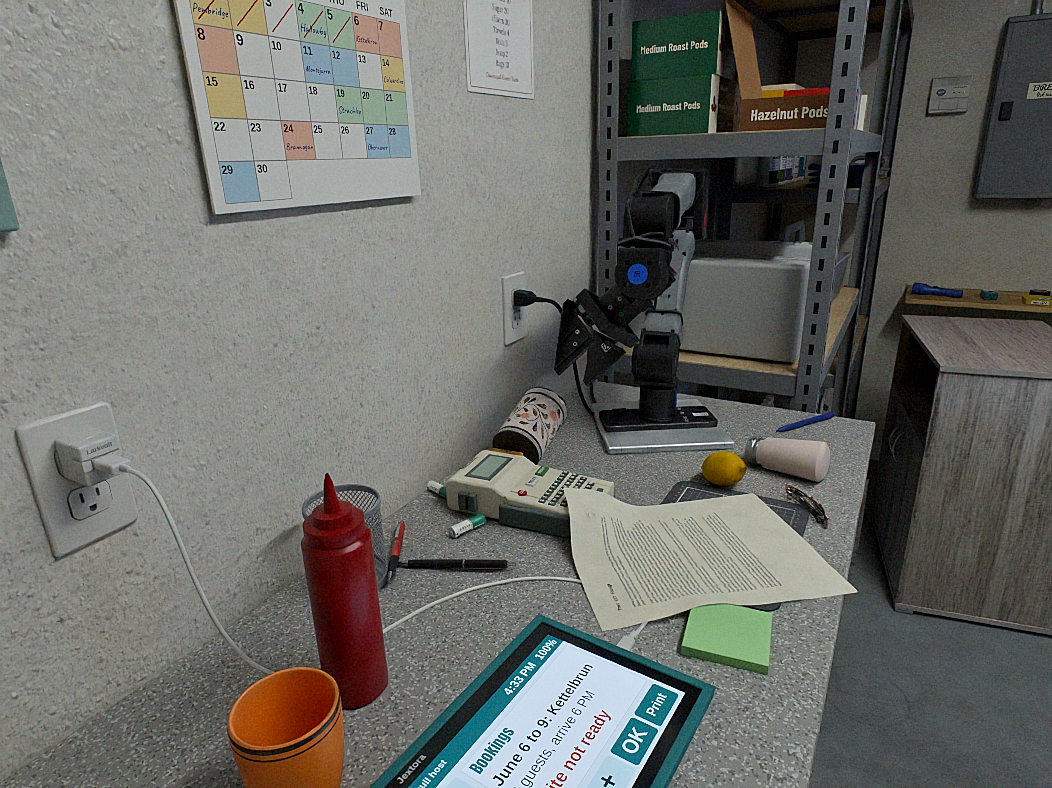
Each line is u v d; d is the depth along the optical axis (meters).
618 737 0.512
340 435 0.799
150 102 0.550
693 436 1.048
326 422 0.776
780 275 1.219
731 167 2.028
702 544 0.774
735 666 0.591
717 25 1.148
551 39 1.096
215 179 0.597
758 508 0.848
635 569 0.731
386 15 0.753
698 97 1.191
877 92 1.786
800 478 0.929
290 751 0.424
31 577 0.522
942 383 1.757
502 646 0.626
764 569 0.724
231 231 0.632
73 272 0.517
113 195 0.535
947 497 1.846
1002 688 1.710
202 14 0.567
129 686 0.607
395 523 0.845
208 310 0.623
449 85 0.883
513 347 1.131
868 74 2.573
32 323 0.498
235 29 0.595
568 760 0.494
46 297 0.503
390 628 0.651
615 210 1.283
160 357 0.588
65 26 0.489
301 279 0.713
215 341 0.634
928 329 2.087
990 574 1.874
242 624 0.667
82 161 0.511
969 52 2.402
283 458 0.727
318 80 0.682
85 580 0.559
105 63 0.516
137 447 0.582
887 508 2.231
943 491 1.845
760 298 1.249
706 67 1.177
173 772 0.505
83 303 0.527
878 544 2.349
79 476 0.510
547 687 0.563
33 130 0.481
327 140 0.703
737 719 0.537
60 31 0.486
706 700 0.543
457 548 0.786
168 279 0.585
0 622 0.508
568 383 1.347
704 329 1.322
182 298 0.598
